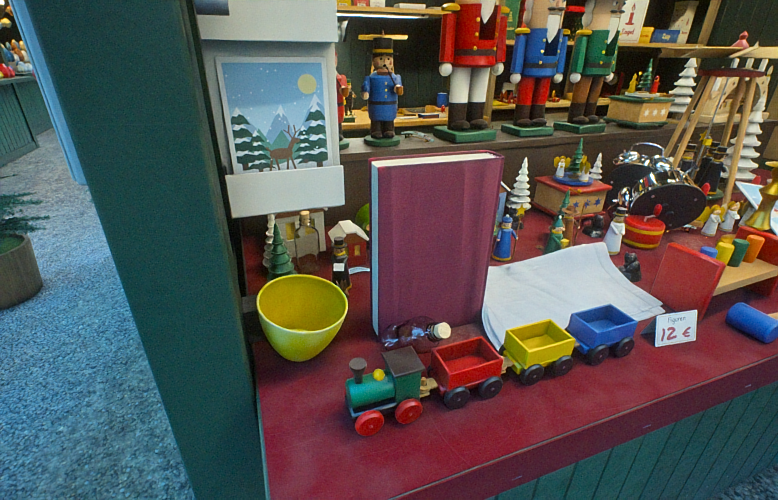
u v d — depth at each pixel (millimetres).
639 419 412
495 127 2666
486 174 430
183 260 331
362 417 358
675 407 431
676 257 539
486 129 888
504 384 429
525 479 380
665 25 3164
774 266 565
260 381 431
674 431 880
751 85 773
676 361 463
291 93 396
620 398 413
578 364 457
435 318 499
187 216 317
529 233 790
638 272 626
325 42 392
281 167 420
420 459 349
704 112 1137
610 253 705
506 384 429
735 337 503
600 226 774
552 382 432
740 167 997
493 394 409
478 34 772
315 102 408
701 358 468
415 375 368
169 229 317
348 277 589
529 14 848
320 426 379
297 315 493
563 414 394
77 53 252
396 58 2632
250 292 590
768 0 2611
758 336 490
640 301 567
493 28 787
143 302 335
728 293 596
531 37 853
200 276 342
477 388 424
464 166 417
